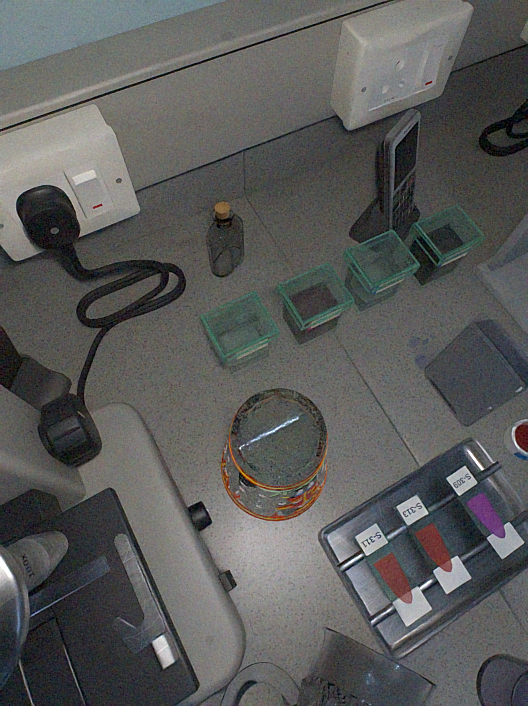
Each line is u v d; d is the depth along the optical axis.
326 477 0.438
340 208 0.565
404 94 0.446
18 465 0.275
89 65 0.346
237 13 0.372
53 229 0.349
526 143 0.595
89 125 0.338
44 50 0.349
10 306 0.508
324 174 0.586
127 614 0.271
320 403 0.467
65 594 0.273
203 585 0.360
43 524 0.291
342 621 0.391
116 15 0.353
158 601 0.275
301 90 0.431
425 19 0.387
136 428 0.409
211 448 0.448
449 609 0.391
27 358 0.424
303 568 0.407
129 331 0.497
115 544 0.283
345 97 0.433
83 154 0.336
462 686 0.373
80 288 0.518
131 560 0.280
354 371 0.481
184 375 0.478
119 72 0.343
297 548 0.414
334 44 0.405
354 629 0.389
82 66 0.346
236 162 0.517
